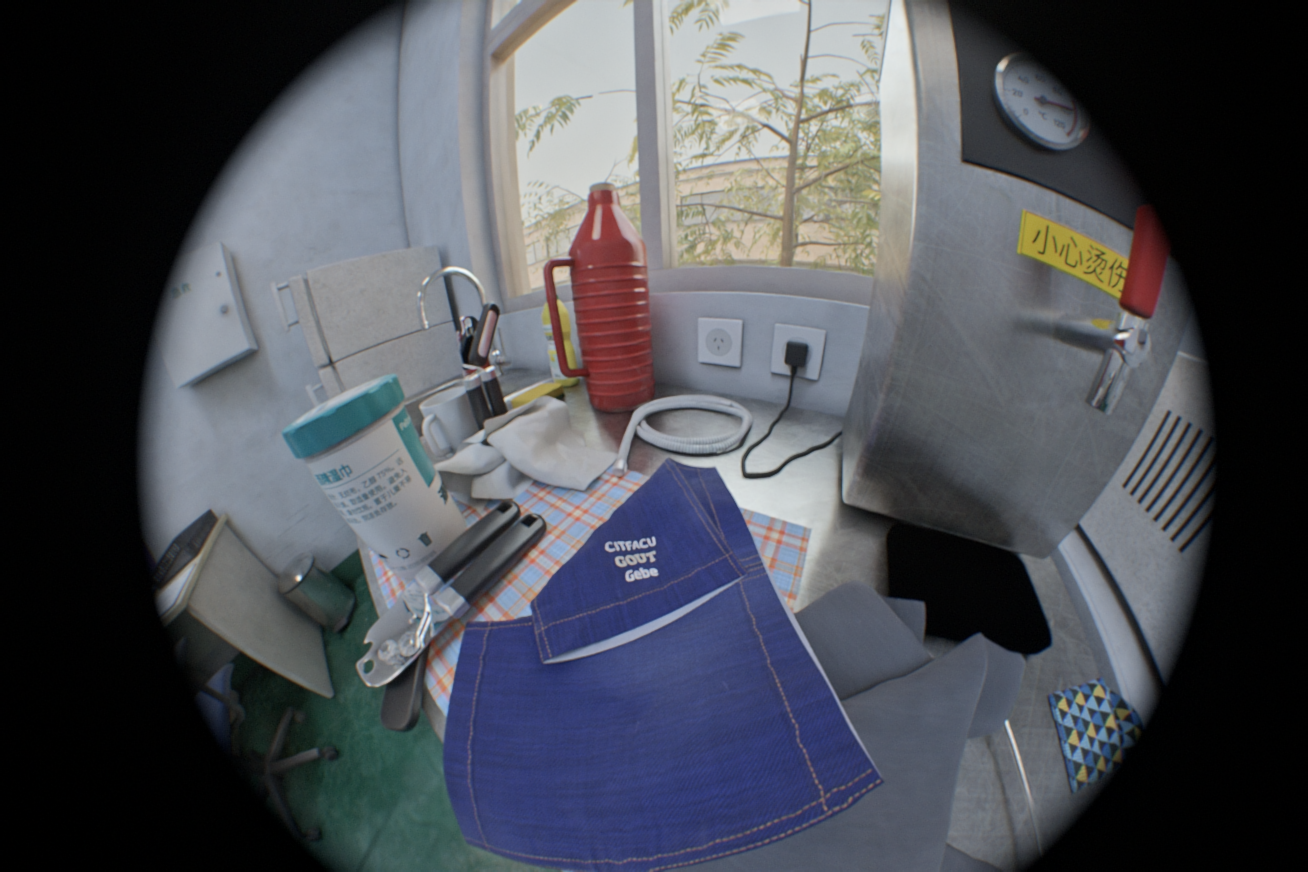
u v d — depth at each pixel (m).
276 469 0.521
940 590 0.155
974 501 0.160
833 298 0.404
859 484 0.216
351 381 0.552
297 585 0.494
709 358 0.486
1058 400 0.089
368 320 0.544
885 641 0.108
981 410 0.131
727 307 0.427
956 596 0.146
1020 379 0.104
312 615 0.555
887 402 0.172
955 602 0.143
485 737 0.091
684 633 0.153
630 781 0.074
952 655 0.082
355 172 0.403
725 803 0.057
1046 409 0.098
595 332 0.377
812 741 0.069
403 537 0.158
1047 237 0.052
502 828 0.053
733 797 0.058
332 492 0.112
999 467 0.137
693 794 0.064
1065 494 0.103
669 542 0.214
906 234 0.117
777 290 0.446
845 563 0.196
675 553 0.205
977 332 0.112
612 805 0.066
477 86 0.318
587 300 0.351
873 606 0.125
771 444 0.355
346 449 0.112
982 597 0.138
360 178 0.439
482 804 0.061
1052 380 0.088
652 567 0.197
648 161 0.391
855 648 0.115
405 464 0.157
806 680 0.096
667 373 0.558
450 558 0.172
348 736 0.331
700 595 0.171
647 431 0.376
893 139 0.105
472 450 0.276
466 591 0.154
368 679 0.083
